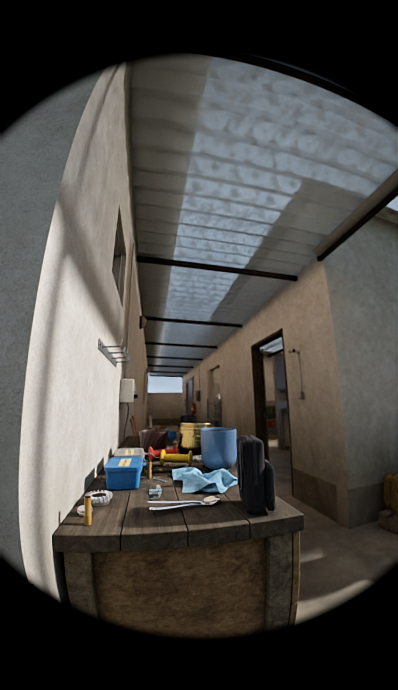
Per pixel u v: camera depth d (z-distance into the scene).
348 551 1.634
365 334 2.453
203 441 1.062
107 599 0.480
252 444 0.625
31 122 0.505
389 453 2.220
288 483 3.428
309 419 2.701
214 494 0.751
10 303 0.413
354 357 2.364
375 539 1.729
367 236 2.786
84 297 0.739
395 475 1.955
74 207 0.586
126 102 1.125
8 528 0.335
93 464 0.894
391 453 2.225
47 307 0.474
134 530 0.516
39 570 0.376
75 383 0.677
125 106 1.117
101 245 0.930
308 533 1.994
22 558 0.328
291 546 0.565
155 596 0.503
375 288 2.623
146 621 0.481
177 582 0.520
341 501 2.115
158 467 1.092
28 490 0.386
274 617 0.513
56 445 0.530
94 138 0.679
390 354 2.469
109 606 0.476
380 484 2.133
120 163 1.192
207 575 0.536
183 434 1.295
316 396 2.602
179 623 0.493
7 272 0.423
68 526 0.511
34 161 0.482
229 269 2.860
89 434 0.840
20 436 0.372
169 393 14.063
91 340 0.848
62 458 0.566
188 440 1.268
